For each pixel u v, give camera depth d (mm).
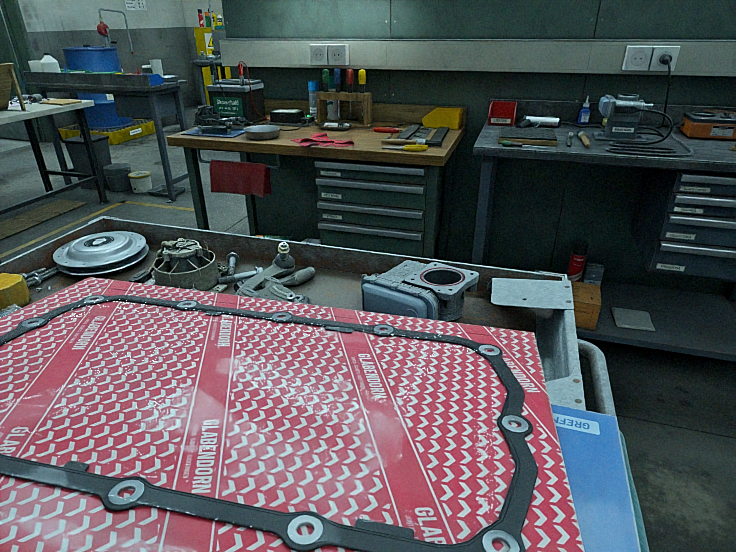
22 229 3425
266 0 2304
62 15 5781
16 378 361
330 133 2127
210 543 235
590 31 1969
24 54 5479
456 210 2475
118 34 6590
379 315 485
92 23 6183
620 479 300
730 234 1652
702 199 1605
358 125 2225
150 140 5963
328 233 2136
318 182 2008
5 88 3171
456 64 2083
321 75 2381
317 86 2337
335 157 1904
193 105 8265
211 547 233
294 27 2319
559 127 2000
